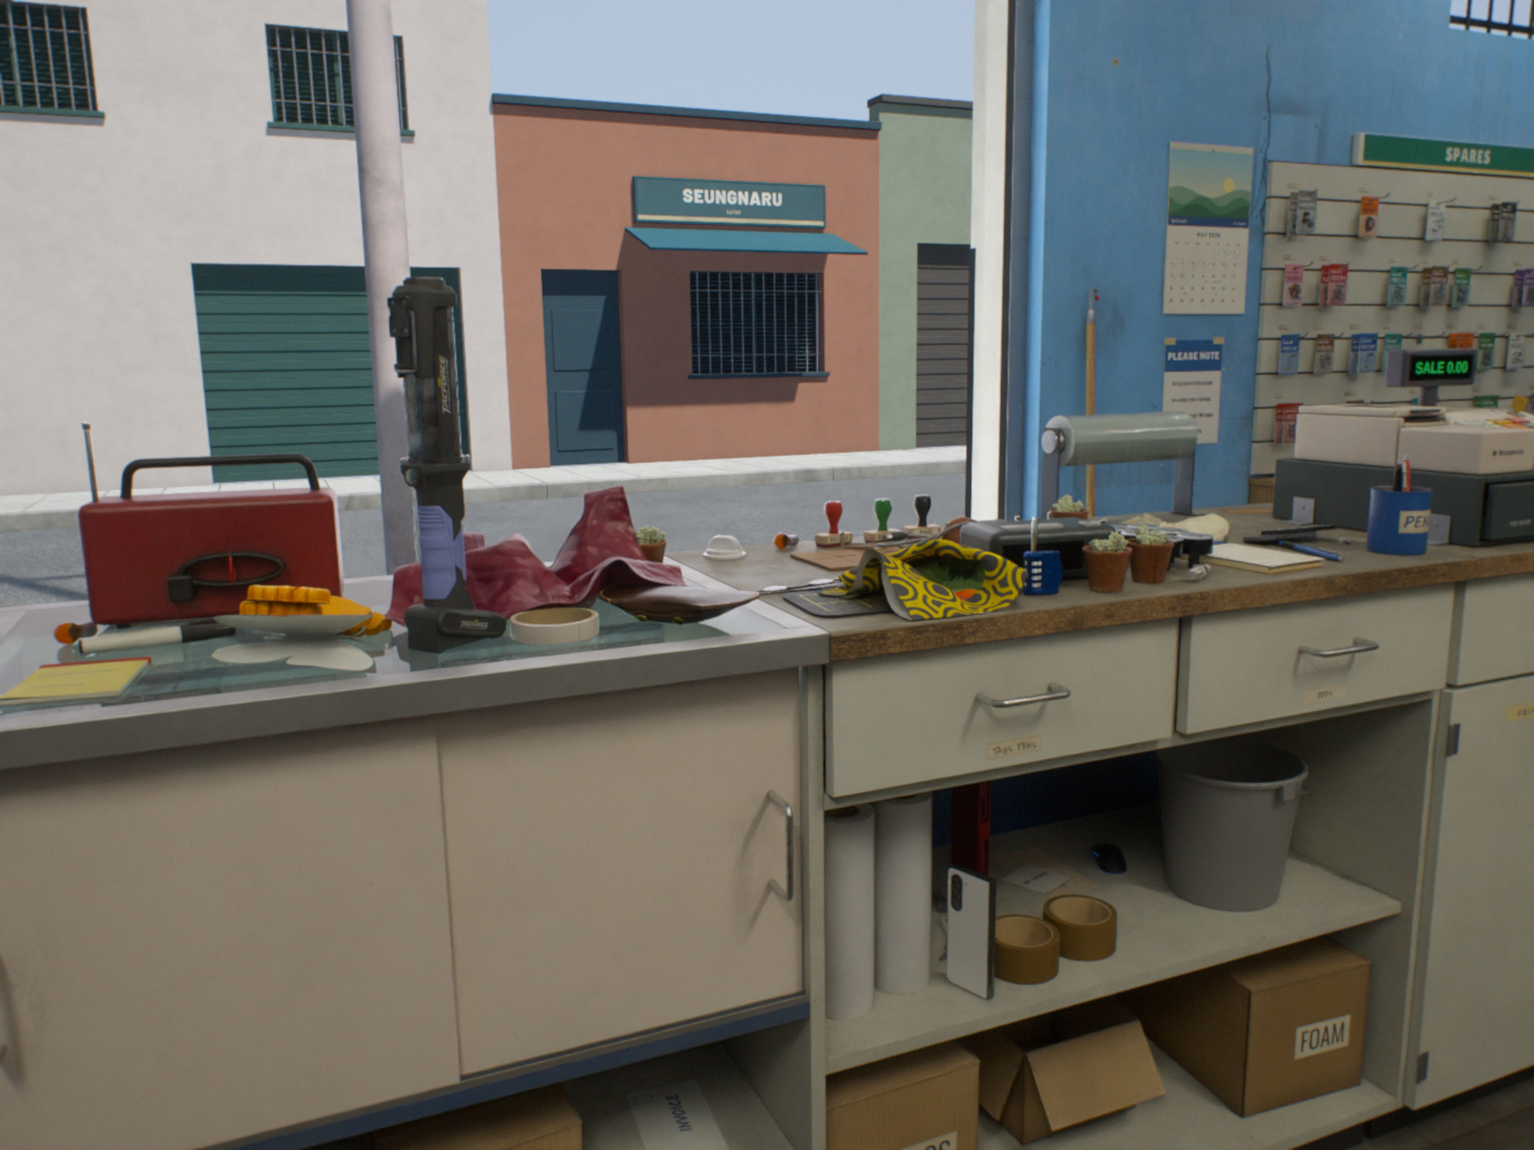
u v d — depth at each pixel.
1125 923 1.608
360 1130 1.081
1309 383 3.484
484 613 1.139
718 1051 1.529
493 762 1.092
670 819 1.175
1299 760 1.664
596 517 1.423
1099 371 3.195
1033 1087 1.597
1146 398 3.274
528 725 1.100
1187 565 1.491
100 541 1.197
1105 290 3.160
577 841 1.138
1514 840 1.682
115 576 1.206
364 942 1.059
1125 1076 1.610
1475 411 1.825
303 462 1.277
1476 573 1.529
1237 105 3.239
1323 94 3.355
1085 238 3.108
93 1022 0.978
